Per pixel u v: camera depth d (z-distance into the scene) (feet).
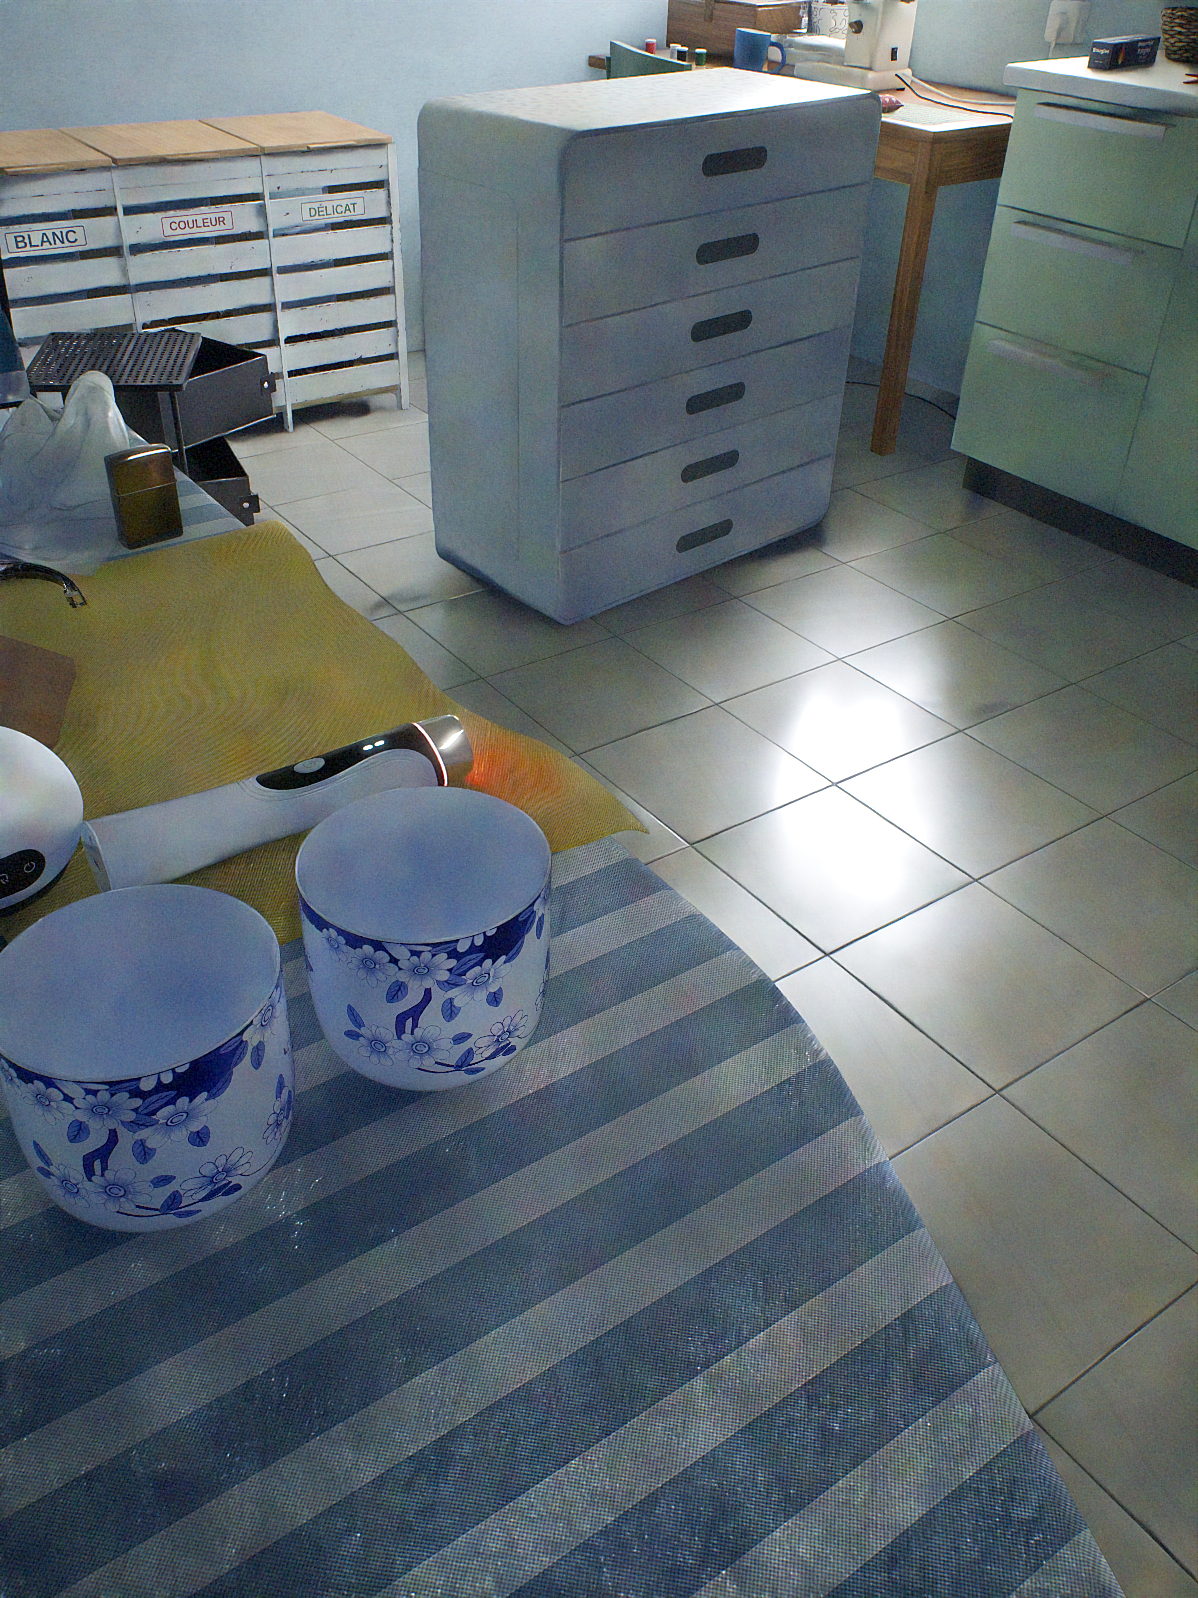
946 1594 1.140
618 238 7.568
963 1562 1.161
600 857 1.941
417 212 12.639
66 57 10.430
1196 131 8.325
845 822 7.090
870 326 13.308
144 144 10.071
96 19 10.428
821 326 9.114
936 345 12.728
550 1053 1.625
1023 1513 1.196
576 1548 1.159
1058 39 10.658
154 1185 1.304
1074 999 6.046
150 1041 1.543
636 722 7.833
